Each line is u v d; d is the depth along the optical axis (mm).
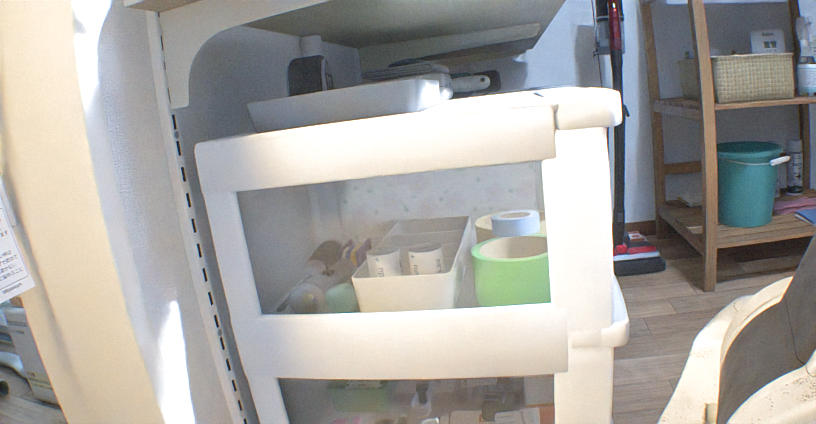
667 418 432
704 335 485
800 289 299
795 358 253
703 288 1353
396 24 809
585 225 423
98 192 362
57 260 386
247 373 520
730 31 1717
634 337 1193
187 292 483
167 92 462
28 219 386
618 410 924
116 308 381
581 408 457
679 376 987
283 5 427
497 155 425
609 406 452
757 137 1773
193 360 476
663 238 1856
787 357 267
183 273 481
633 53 1814
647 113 1848
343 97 479
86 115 353
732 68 1259
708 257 1326
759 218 1382
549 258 437
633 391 975
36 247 390
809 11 1617
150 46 453
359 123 443
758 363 292
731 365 337
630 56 1819
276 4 428
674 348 1101
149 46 453
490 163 428
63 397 426
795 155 1594
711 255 1324
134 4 398
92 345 398
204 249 521
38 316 408
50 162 367
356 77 1117
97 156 363
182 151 481
